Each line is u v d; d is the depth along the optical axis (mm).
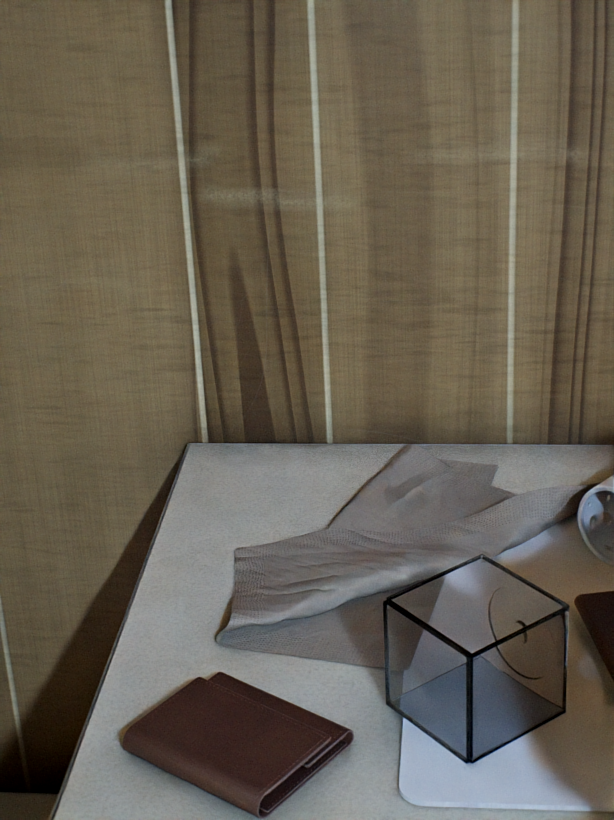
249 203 1181
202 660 996
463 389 1233
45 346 1253
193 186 1180
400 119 1141
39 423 1285
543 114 1129
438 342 1217
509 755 891
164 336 1238
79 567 1345
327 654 994
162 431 1277
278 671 981
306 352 1232
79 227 1204
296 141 1156
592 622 978
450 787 868
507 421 1242
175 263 1209
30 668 1399
